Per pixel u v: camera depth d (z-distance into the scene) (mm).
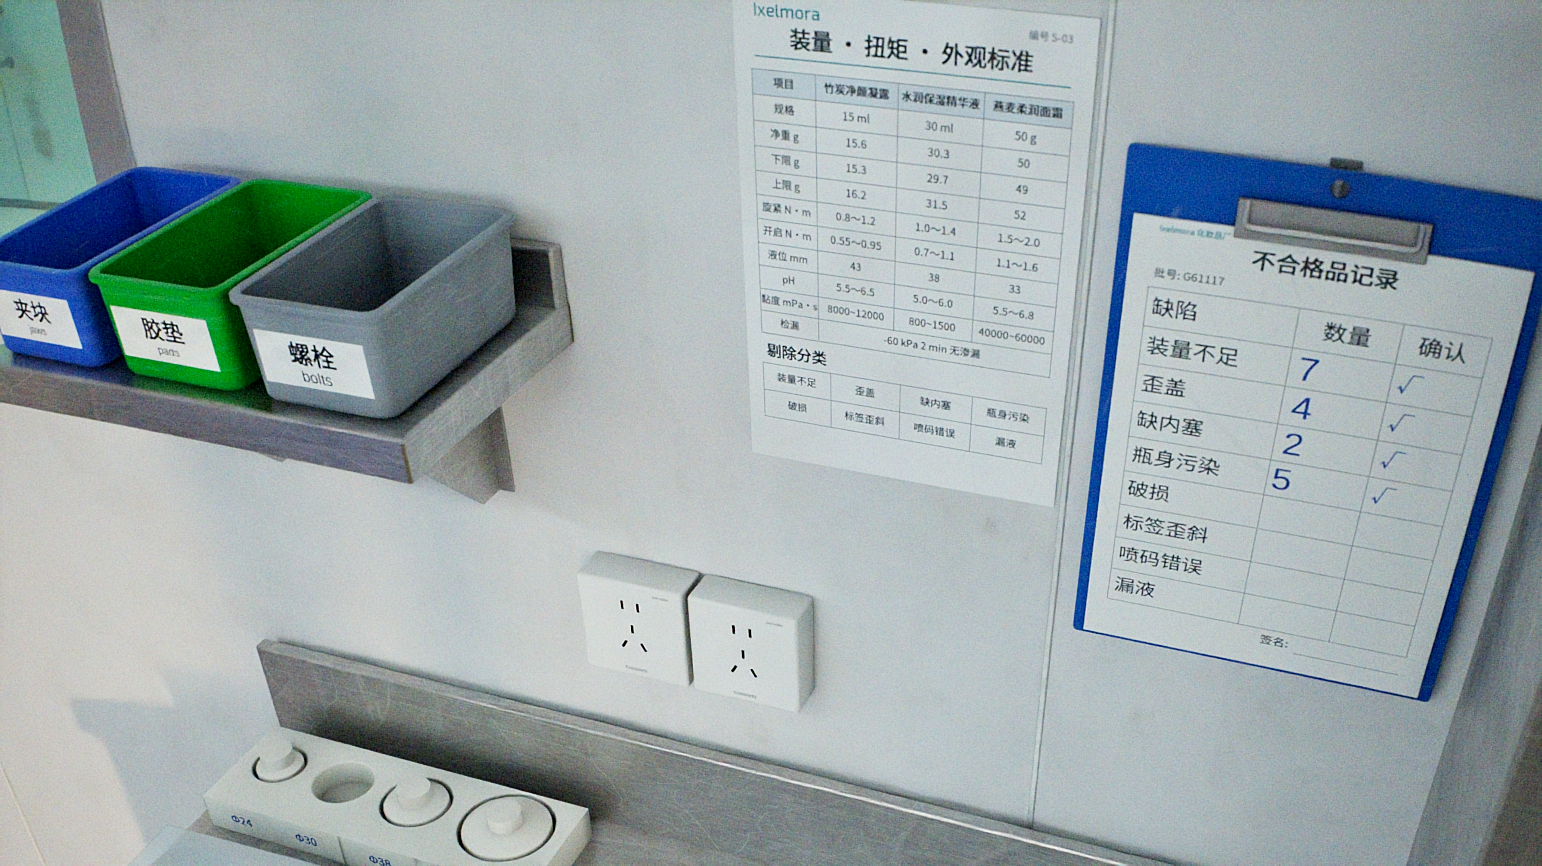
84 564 1396
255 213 1027
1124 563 968
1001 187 864
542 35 914
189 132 1054
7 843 1781
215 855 1275
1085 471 956
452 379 936
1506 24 717
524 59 928
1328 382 849
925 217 892
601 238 984
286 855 1273
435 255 997
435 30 938
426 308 895
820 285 944
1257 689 1006
